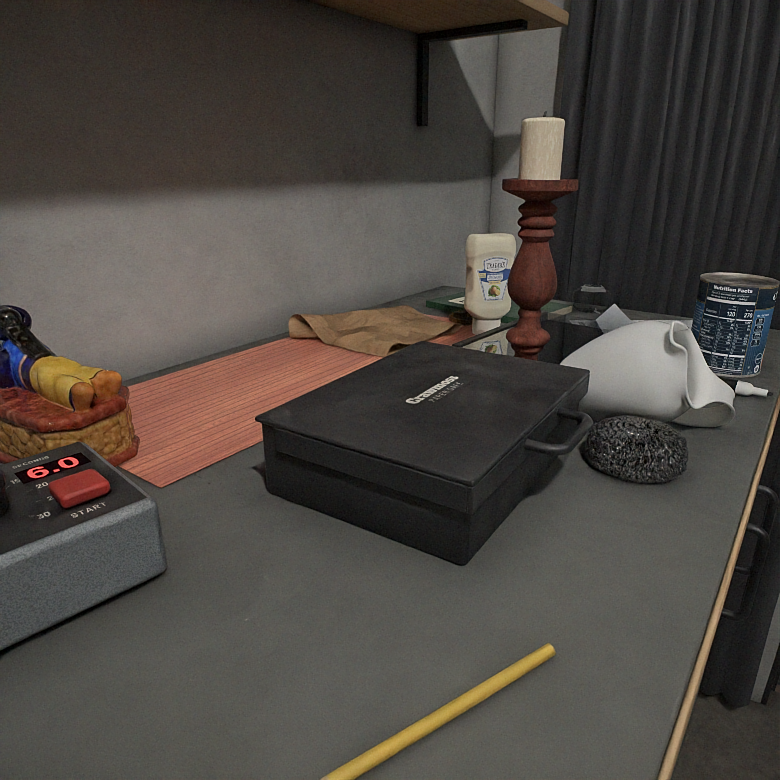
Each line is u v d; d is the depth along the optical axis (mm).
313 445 415
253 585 365
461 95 1183
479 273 849
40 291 619
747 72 948
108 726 270
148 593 357
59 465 386
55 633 325
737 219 1021
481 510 383
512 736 266
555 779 246
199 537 412
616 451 481
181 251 746
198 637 324
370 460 390
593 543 404
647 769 250
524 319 612
